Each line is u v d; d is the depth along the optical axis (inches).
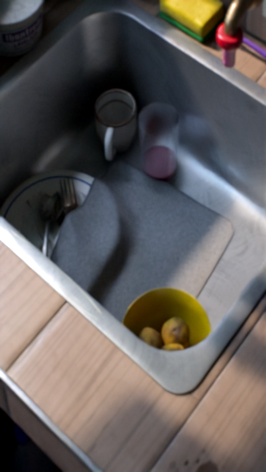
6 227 44.73
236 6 42.63
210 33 52.45
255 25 52.02
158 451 37.54
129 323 47.20
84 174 54.15
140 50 54.71
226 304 49.56
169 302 48.04
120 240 51.35
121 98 56.49
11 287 42.77
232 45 42.98
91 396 39.20
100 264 50.11
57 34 53.16
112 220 51.96
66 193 53.67
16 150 53.29
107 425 38.35
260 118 49.82
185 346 46.66
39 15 51.81
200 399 38.90
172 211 53.49
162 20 53.72
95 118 55.30
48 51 52.51
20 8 51.16
